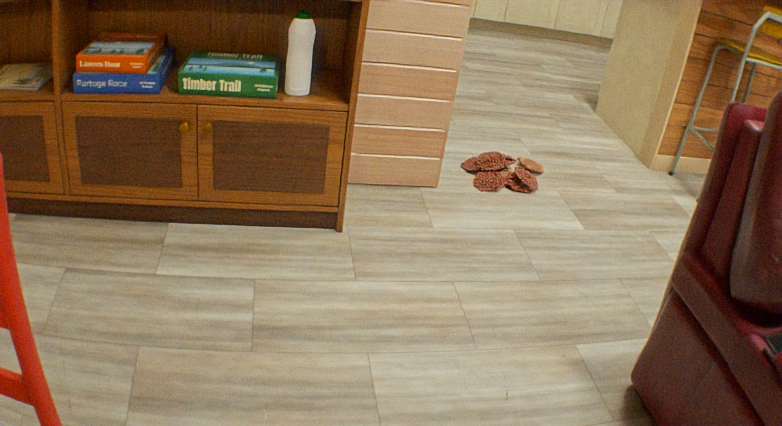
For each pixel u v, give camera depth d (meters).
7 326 0.516
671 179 2.871
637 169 2.902
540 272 2.015
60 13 1.485
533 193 2.501
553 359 1.649
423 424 1.384
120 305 1.530
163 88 1.728
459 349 1.635
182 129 1.711
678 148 2.905
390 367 1.536
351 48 1.843
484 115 3.176
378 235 2.058
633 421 1.465
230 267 1.775
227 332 1.537
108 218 1.855
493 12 4.739
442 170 2.551
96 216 1.841
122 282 1.613
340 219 2.009
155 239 1.820
